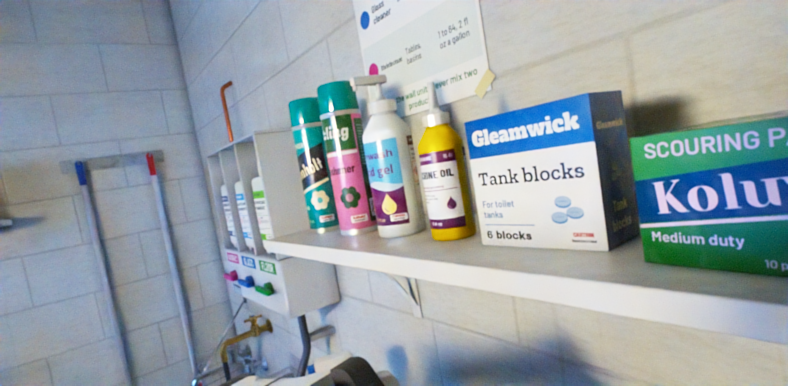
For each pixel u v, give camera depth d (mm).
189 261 2005
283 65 1154
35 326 1683
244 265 1270
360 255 539
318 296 1093
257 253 1166
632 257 330
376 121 591
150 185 1923
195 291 2016
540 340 636
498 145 420
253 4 1237
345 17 883
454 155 499
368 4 812
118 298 1842
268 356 1756
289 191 1057
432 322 837
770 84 381
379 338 1012
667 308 259
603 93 359
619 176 371
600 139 353
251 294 1268
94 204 1804
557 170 377
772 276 250
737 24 392
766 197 246
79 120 1783
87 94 1801
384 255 497
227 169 1276
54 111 1737
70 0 1778
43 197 1709
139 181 1899
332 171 692
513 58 585
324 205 774
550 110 372
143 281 1897
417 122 766
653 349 506
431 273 433
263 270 1137
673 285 262
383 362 1018
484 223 452
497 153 423
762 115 300
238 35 1373
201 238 2038
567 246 383
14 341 1647
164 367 1933
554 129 372
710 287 250
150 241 1917
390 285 933
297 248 697
